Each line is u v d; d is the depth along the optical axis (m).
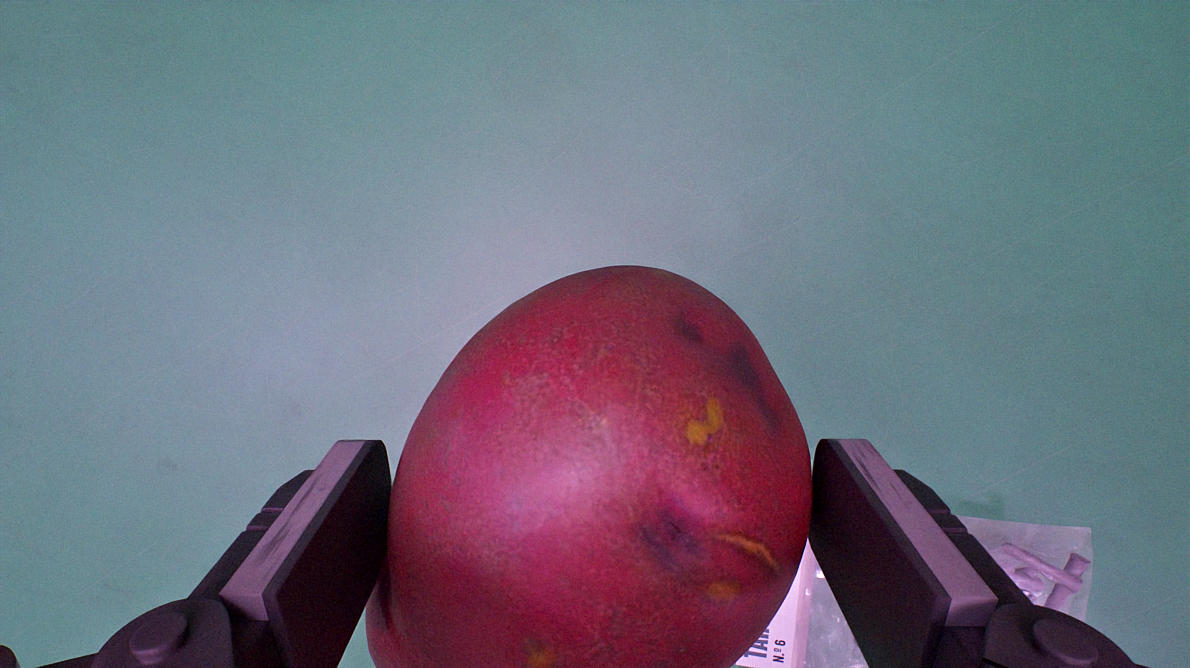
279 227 0.333
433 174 0.328
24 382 0.345
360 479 0.093
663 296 0.093
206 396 0.342
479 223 0.330
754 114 0.321
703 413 0.080
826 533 0.097
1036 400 0.328
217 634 0.062
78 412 0.345
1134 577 0.335
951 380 0.329
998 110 0.317
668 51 0.319
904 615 0.073
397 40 0.323
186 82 0.328
